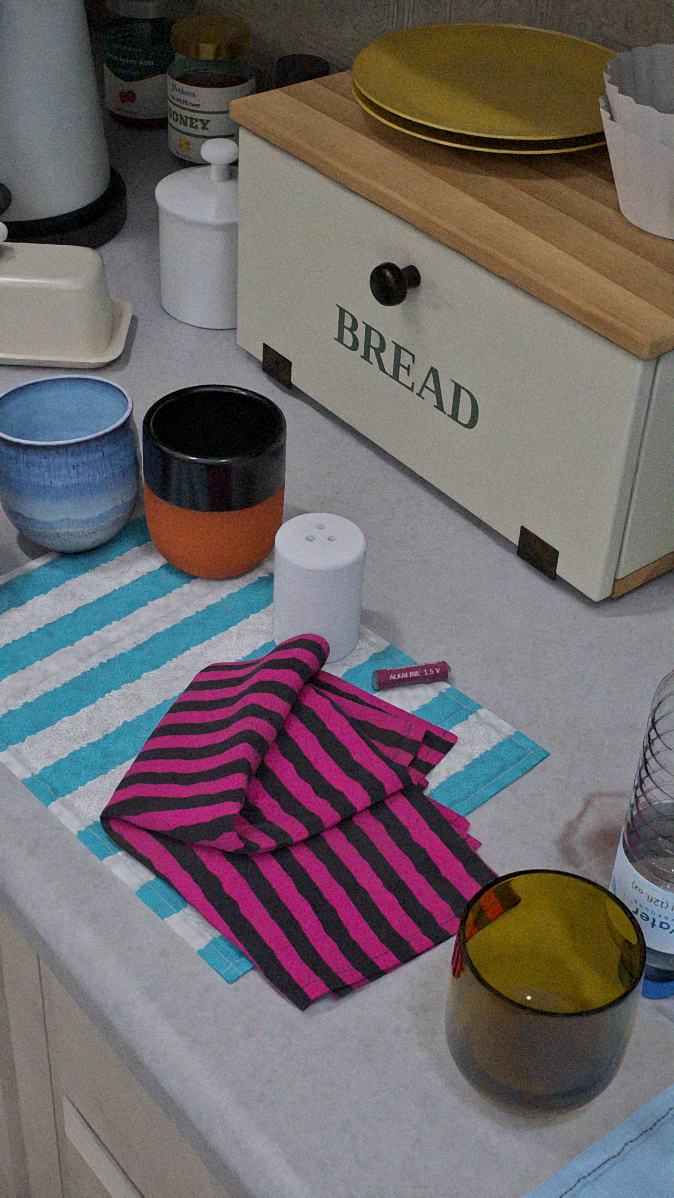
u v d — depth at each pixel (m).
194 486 0.917
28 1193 1.169
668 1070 0.722
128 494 0.960
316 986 0.736
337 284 1.045
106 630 0.935
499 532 1.006
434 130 1.012
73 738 0.865
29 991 0.942
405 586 0.982
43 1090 0.997
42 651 0.918
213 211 1.156
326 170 1.004
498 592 0.982
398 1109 0.701
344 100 1.068
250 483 0.923
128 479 0.954
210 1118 0.700
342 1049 0.723
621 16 1.127
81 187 1.275
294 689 0.858
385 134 1.029
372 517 1.035
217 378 1.157
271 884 0.775
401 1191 0.671
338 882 0.786
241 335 1.160
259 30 1.460
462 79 1.059
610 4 1.131
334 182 1.010
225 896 0.767
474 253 0.923
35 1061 0.987
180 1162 0.794
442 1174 0.677
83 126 1.257
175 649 0.925
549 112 1.024
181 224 1.164
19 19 1.183
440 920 0.779
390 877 0.794
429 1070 0.717
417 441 1.039
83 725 0.873
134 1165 0.856
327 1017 0.736
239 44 1.353
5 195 1.228
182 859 0.783
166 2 1.417
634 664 0.936
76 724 0.873
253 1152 0.684
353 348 1.056
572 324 0.887
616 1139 0.692
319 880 0.784
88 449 0.925
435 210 0.947
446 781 0.853
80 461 0.926
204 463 0.907
